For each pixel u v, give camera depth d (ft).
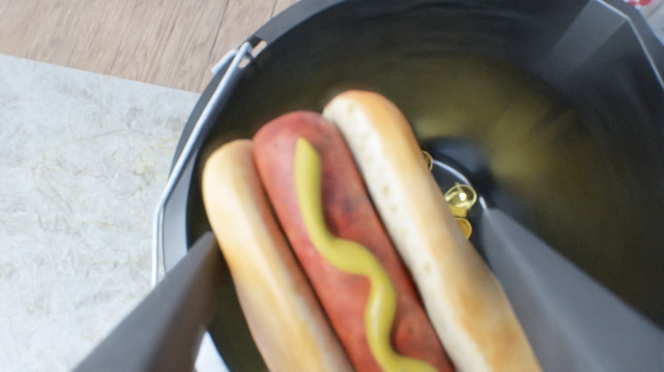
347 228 0.268
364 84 1.160
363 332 0.276
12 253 1.799
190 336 0.259
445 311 0.273
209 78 1.886
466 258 0.290
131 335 0.231
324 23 0.902
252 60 0.862
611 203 0.909
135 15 2.026
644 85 0.770
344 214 0.269
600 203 0.944
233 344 0.784
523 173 1.232
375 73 1.123
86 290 1.714
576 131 0.957
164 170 1.797
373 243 0.276
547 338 0.221
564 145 1.015
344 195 0.272
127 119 1.883
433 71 1.113
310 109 1.141
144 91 1.906
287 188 0.270
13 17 2.122
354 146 0.292
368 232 0.277
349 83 1.133
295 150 0.267
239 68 0.861
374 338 0.261
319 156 0.268
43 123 1.938
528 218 1.274
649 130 0.782
